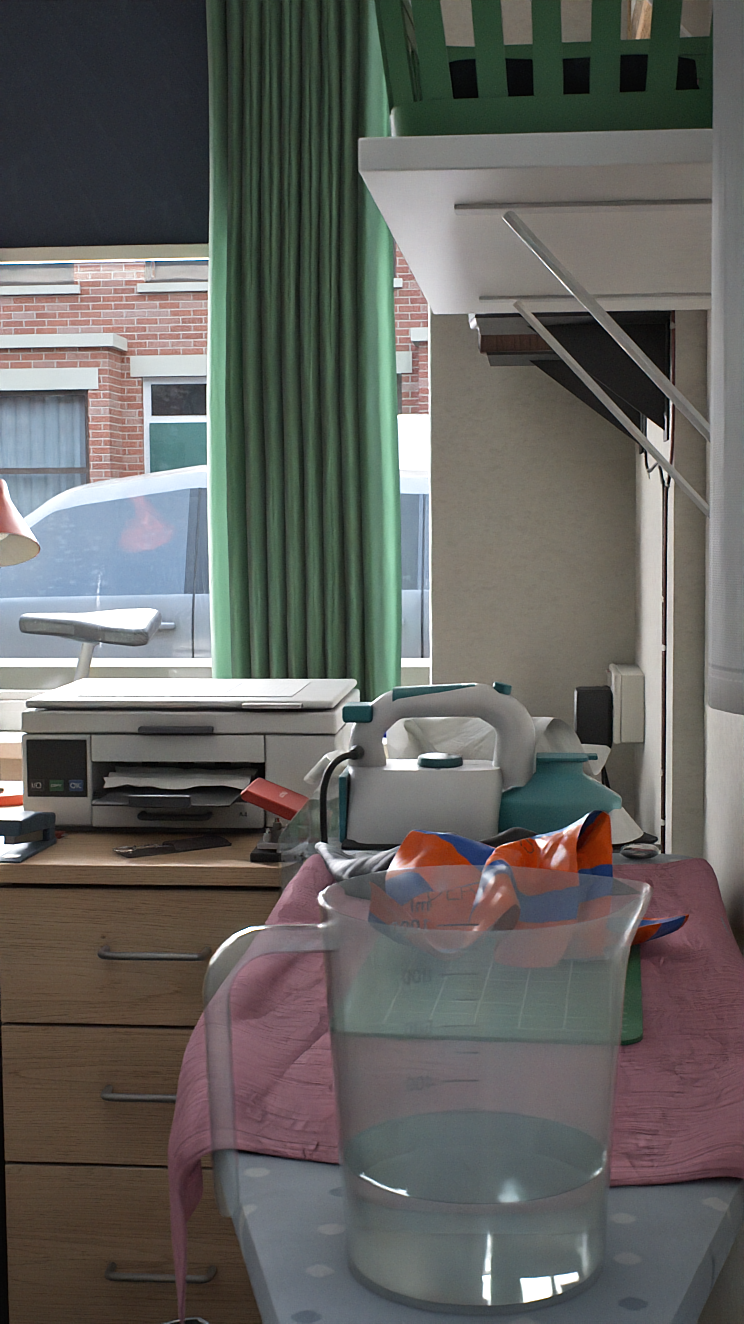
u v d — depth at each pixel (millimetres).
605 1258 703
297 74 2737
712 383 898
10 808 2630
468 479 2382
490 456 2376
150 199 2877
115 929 2223
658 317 1721
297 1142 831
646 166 937
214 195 2758
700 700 1723
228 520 2810
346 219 2743
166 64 2857
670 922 1170
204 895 2209
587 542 2374
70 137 2880
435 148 942
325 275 2748
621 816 1594
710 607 909
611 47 956
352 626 2794
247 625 2827
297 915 1277
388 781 1590
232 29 2734
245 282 2762
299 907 1299
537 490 2374
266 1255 710
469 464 2380
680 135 930
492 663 2400
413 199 1032
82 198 2887
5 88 2885
